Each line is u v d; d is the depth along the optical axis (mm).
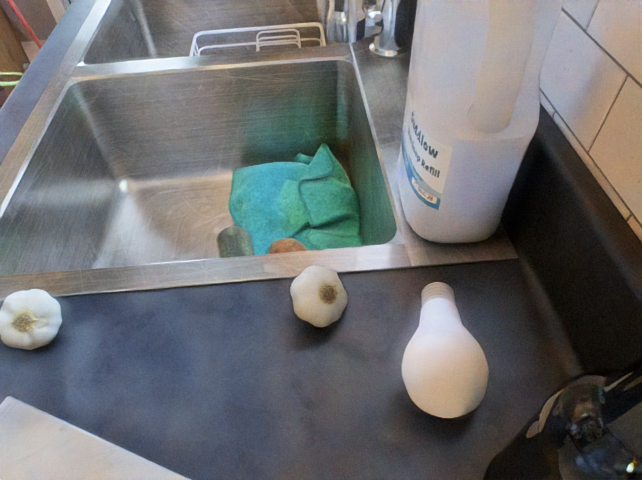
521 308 384
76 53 719
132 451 322
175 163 796
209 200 784
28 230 534
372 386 346
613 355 305
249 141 773
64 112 641
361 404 337
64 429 323
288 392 346
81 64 700
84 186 682
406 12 622
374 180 562
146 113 719
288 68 680
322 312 361
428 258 419
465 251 423
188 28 1018
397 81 620
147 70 672
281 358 364
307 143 784
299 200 716
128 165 792
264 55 685
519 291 395
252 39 1047
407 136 416
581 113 356
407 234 439
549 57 394
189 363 365
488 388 340
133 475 301
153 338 381
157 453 320
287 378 353
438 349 300
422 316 352
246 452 318
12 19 2452
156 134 749
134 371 362
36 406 347
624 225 310
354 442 320
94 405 345
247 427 330
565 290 356
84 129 698
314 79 697
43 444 317
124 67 681
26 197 535
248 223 712
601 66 329
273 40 1052
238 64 672
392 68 644
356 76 643
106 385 355
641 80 292
